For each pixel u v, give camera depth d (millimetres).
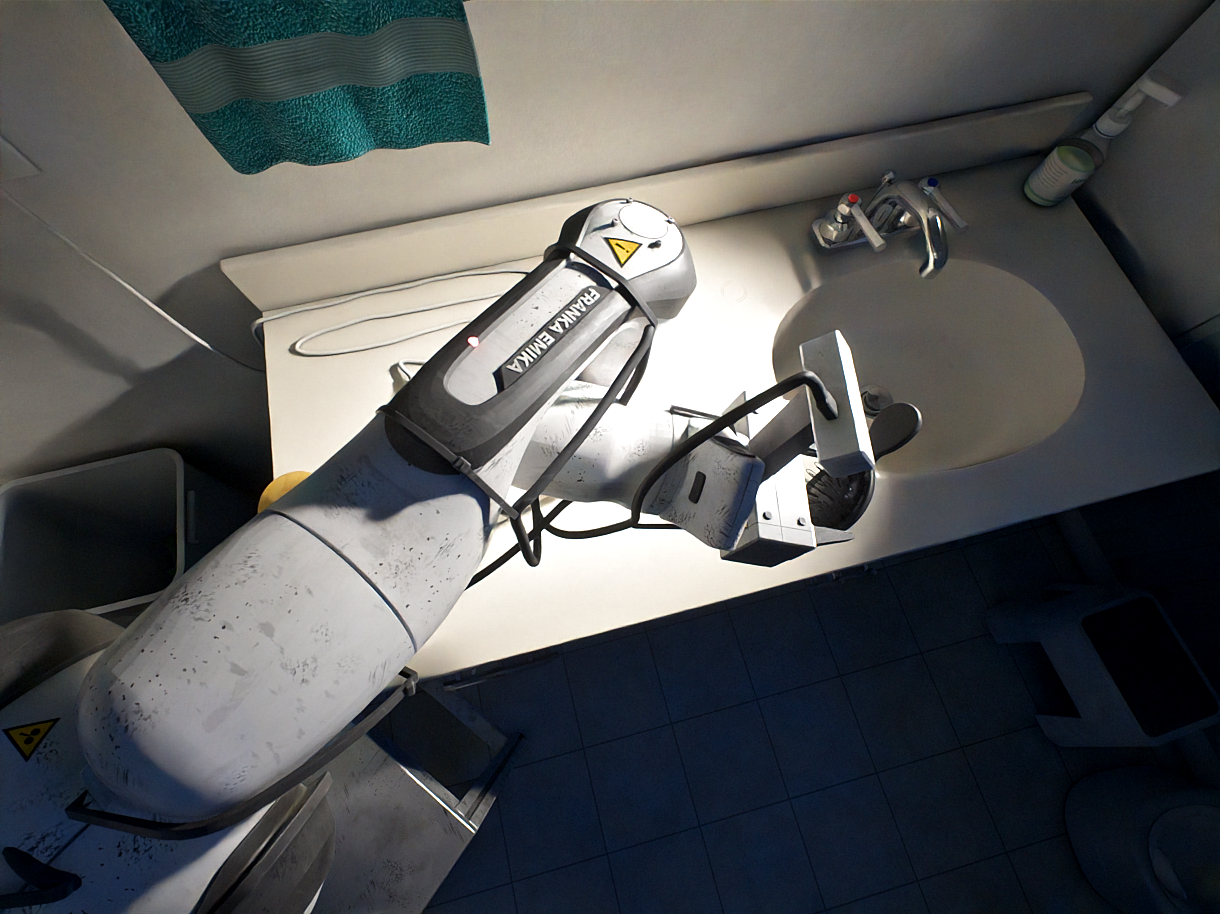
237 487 1286
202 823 206
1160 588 1272
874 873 1235
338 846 669
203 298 714
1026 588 1443
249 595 220
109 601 1137
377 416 273
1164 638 1193
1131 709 1146
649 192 706
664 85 593
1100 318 738
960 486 660
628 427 359
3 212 544
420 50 424
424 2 393
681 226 784
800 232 784
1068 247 777
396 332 728
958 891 1224
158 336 758
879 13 578
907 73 658
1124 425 686
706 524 343
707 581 621
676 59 569
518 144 617
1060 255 772
